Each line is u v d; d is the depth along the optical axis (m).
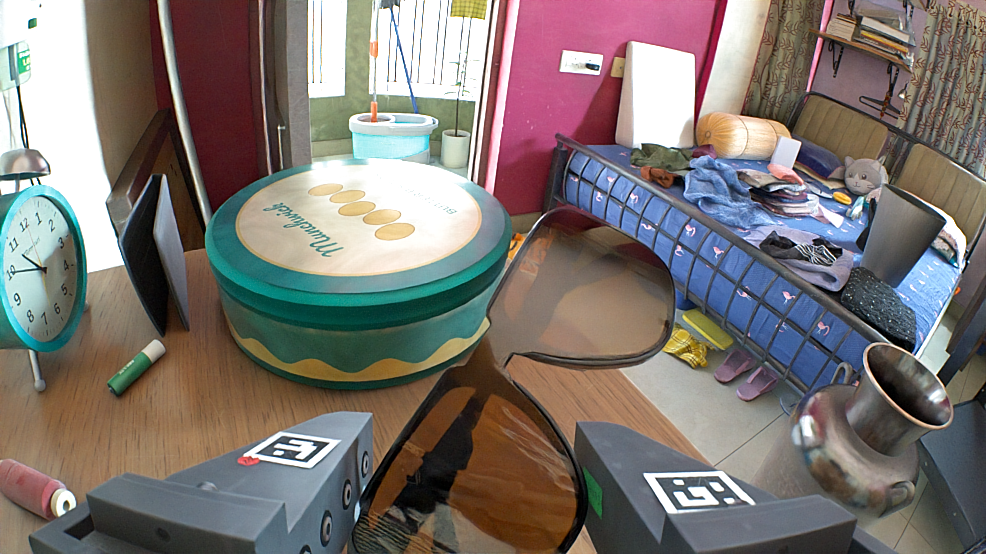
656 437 0.236
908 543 0.870
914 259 1.111
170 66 0.606
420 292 0.216
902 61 1.829
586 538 0.183
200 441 0.194
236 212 0.256
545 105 1.784
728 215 1.422
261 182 0.295
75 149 0.480
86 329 0.237
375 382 0.237
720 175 1.586
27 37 0.207
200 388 0.221
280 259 0.220
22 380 0.188
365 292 0.207
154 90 1.049
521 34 1.550
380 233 0.253
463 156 2.697
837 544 0.058
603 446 0.118
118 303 0.263
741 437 1.229
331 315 0.204
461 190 0.315
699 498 0.086
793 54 2.413
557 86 1.757
